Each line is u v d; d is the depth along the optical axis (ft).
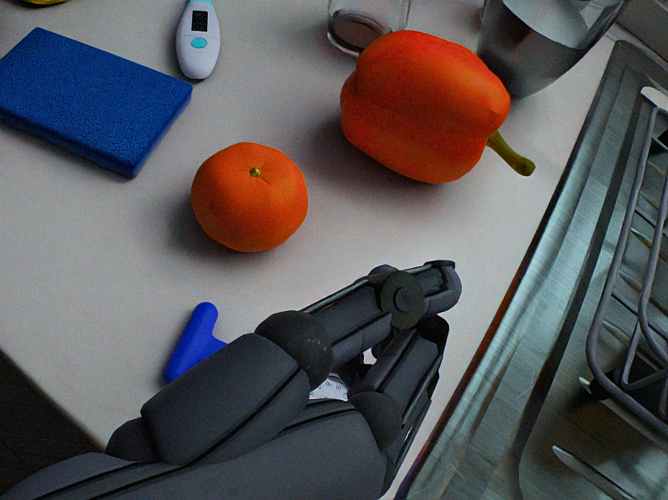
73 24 1.018
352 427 0.360
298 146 0.987
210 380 0.336
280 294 0.831
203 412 0.318
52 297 0.737
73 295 0.747
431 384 0.513
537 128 1.201
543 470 0.799
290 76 1.077
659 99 1.473
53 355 0.697
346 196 0.956
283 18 1.171
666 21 1.547
